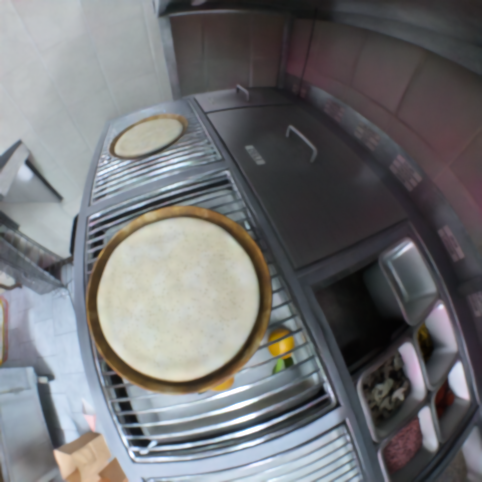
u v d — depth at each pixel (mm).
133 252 287
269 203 335
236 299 258
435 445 111
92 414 706
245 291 260
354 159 418
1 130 273
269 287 256
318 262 293
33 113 331
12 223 622
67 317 1007
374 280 340
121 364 207
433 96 190
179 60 475
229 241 291
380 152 419
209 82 610
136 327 234
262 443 170
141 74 468
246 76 628
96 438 573
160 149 410
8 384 375
